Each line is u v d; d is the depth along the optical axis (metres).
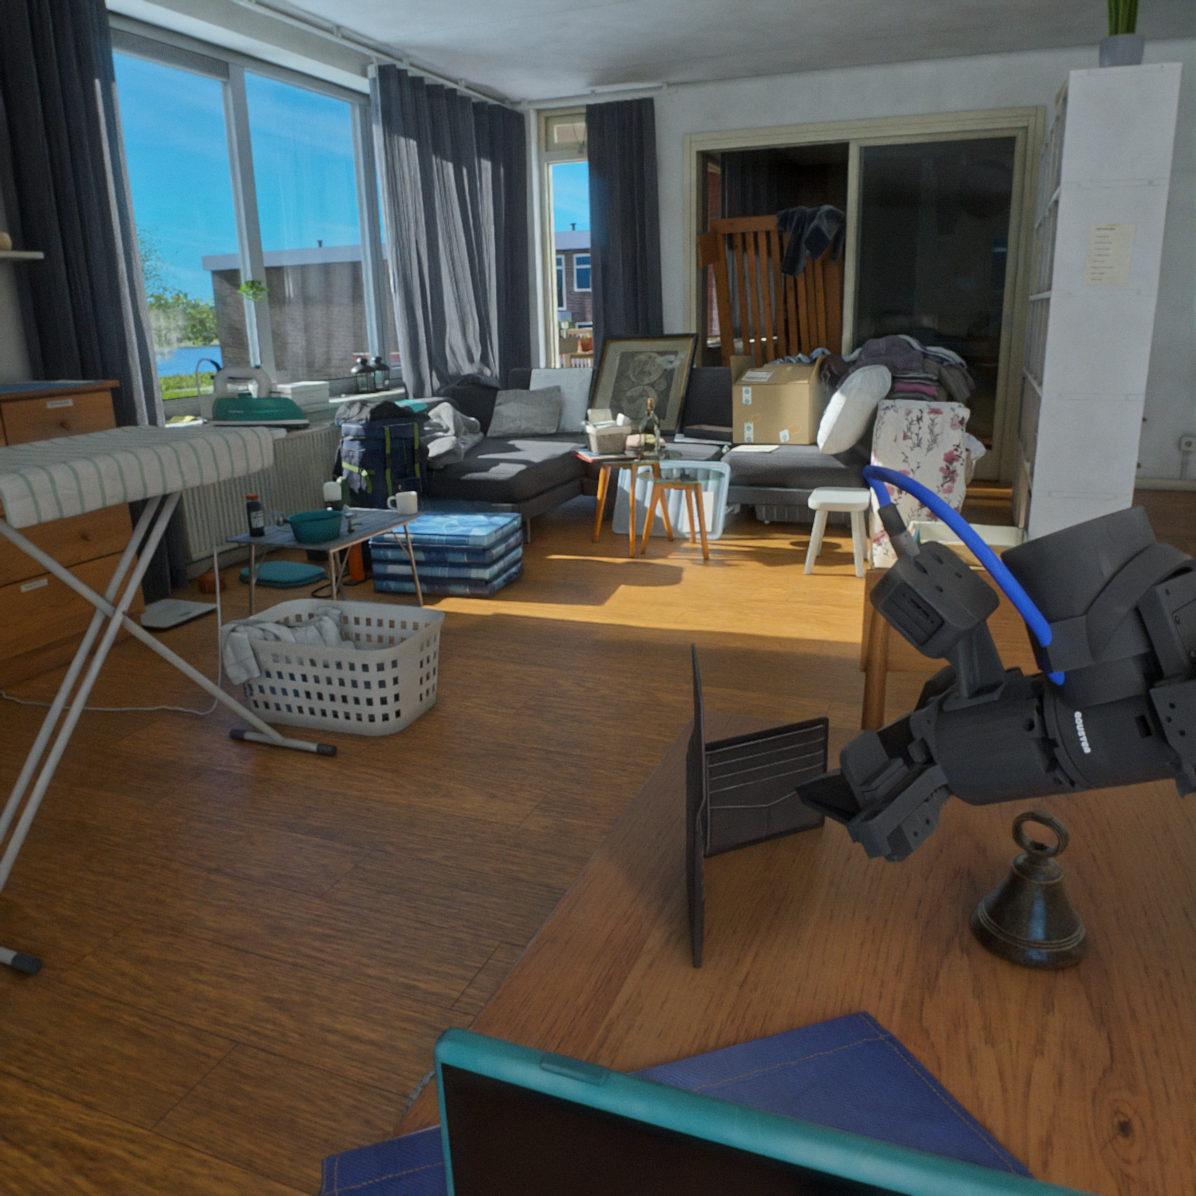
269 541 3.244
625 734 2.622
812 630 3.434
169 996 1.623
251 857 2.053
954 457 3.863
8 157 3.258
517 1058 0.214
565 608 3.763
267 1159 1.296
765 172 7.965
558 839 2.102
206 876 1.984
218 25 4.195
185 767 2.480
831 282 6.379
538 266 7.010
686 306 6.648
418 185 5.489
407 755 2.525
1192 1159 0.413
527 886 1.930
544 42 5.226
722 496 4.857
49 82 3.278
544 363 7.245
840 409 4.519
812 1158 0.188
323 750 2.526
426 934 1.784
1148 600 0.371
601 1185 0.211
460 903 1.878
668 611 3.694
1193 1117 0.435
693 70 5.915
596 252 6.651
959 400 4.810
